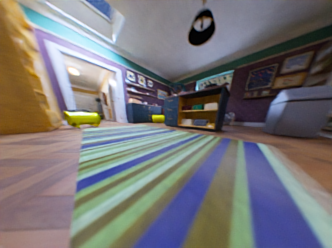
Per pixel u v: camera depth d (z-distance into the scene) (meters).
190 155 0.468
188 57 2.470
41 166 0.351
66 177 0.291
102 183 0.263
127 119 2.797
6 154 0.452
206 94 1.372
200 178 0.292
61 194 0.228
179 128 1.633
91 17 1.688
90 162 0.381
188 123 1.580
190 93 1.355
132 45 2.085
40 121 1.055
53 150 0.513
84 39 1.768
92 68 3.122
